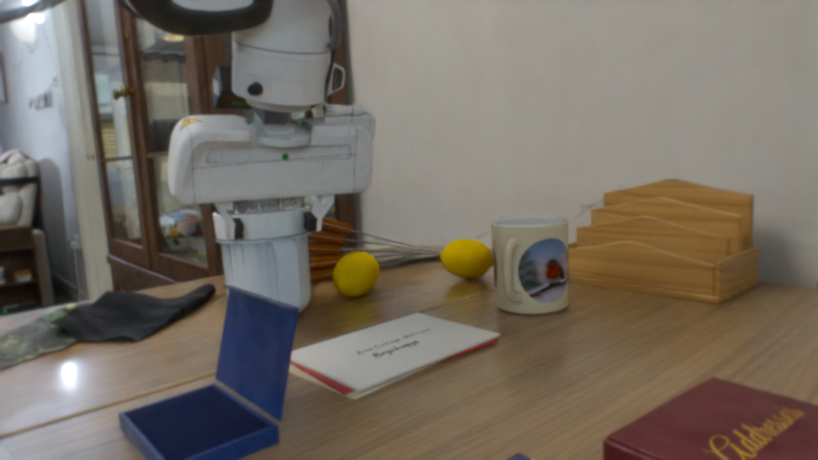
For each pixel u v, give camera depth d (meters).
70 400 0.449
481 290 0.718
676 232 0.659
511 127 0.978
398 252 0.899
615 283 0.688
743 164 0.712
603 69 0.837
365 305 0.680
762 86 0.686
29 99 4.611
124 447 0.368
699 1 0.727
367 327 0.595
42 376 0.506
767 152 0.691
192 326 0.635
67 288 4.326
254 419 0.373
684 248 0.655
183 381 0.475
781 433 0.304
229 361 0.422
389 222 1.267
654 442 0.302
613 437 0.310
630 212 0.735
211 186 0.534
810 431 0.304
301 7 0.480
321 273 0.826
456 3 1.036
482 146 1.033
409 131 1.178
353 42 1.282
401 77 1.175
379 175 1.272
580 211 0.897
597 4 0.831
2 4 5.035
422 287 0.753
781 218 0.689
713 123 0.733
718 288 0.600
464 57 1.038
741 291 0.638
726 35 0.708
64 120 3.633
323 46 0.511
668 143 0.779
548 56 0.905
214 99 0.648
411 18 1.130
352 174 0.601
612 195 0.788
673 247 0.664
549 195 0.937
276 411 0.363
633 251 0.667
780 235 0.692
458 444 0.348
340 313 0.651
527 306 0.598
